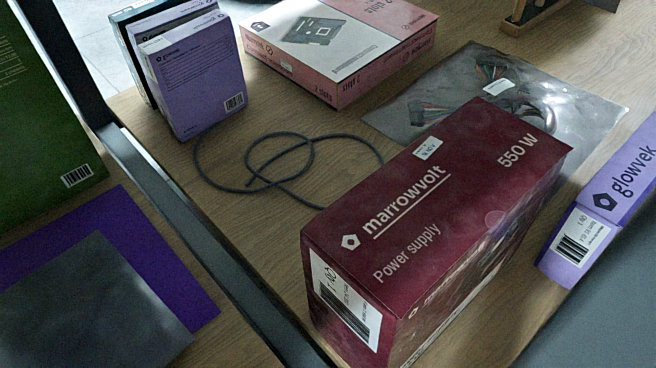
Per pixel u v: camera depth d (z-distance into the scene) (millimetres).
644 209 70
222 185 622
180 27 597
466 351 469
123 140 711
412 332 359
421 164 389
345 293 345
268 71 787
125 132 946
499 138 407
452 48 817
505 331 481
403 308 305
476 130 414
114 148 700
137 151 694
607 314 86
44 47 612
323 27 764
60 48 625
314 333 486
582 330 94
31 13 578
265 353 473
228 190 611
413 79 762
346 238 342
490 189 369
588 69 768
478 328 484
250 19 785
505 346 471
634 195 437
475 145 402
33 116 518
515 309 497
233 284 545
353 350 413
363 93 739
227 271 557
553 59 788
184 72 609
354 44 728
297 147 666
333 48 723
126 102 742
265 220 583
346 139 674
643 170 457
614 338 88
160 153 665
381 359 368
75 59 647
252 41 781
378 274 322
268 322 513
